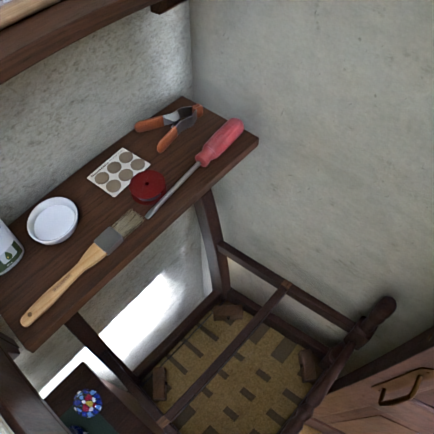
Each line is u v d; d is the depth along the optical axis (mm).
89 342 639
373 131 429
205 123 566
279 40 434
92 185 496
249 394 870
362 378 631
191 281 1226
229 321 998
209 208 760
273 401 852
